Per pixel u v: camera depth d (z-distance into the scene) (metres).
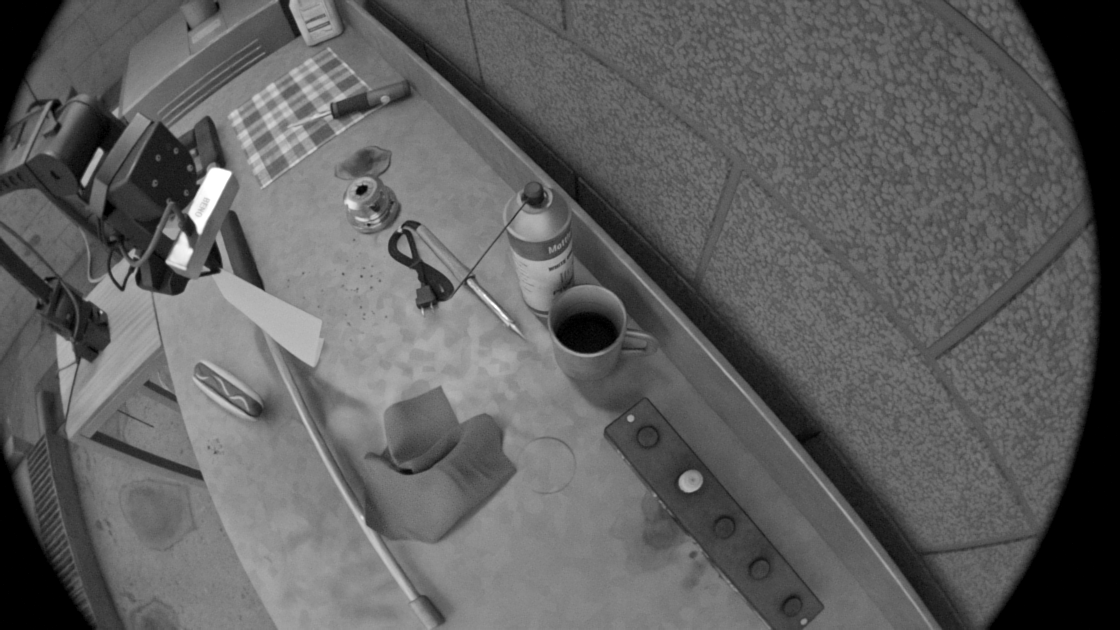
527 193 0.466
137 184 0.279
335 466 0.547
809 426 0.521
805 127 0.305
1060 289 0.162
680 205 0.514
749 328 0.531
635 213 0.611
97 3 1.189
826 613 0.433
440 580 0.501
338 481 0.537
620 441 0.528
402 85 0.827
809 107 0.291
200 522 1.325
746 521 0.473
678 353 0.563
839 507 0.409
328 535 0.529
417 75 0.787
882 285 0.317
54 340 1.728
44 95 1.243
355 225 0.712
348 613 0.483
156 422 1.501
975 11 0.138
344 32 0.995
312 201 0.761
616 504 0.530
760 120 0.341
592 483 0.543
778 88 0.305
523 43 0.573
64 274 1.922
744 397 0.477
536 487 0.546
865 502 0.478
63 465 1.345
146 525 1.308
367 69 0.909
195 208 0.336
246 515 0.541
